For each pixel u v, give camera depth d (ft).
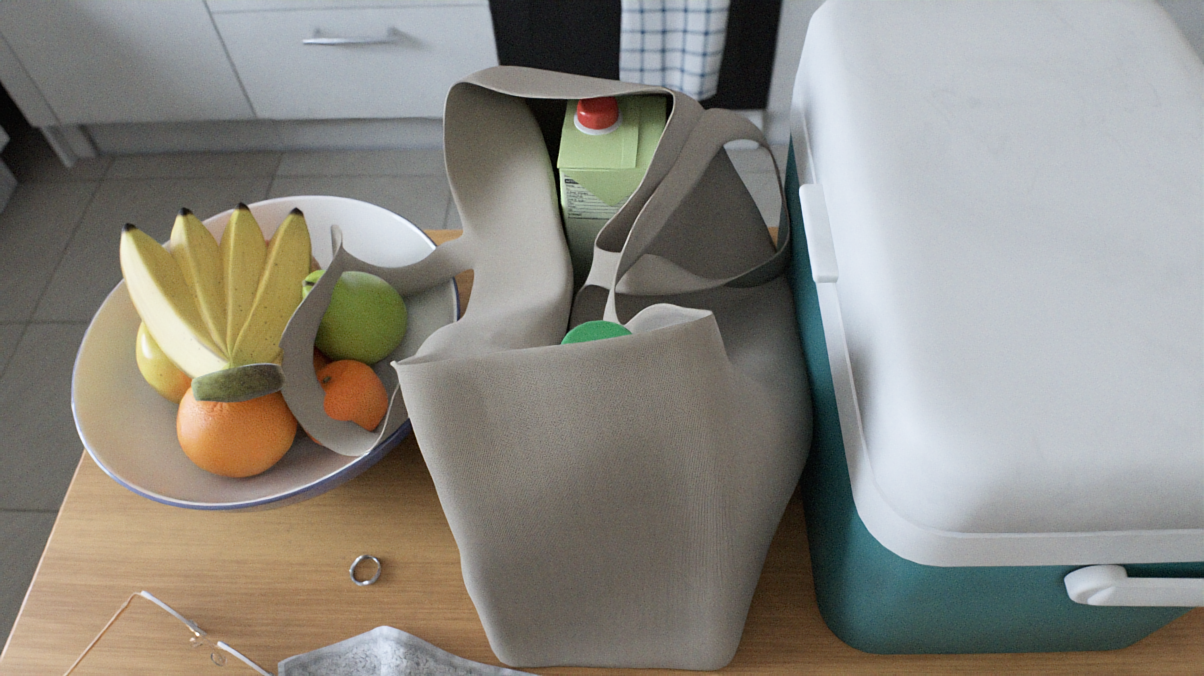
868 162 1.460
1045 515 1.193
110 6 5.922
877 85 1.578
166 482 1.889
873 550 1.412
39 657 1.836
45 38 6.137
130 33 6.100
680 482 1.341
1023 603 1.493
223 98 6.559
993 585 1.417
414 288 2.160
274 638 1.847
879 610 1.564
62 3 5.904
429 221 6.685
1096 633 1.646
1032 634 1.647
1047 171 1.431
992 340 1.235
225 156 7.226
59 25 6.048
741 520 1.411
